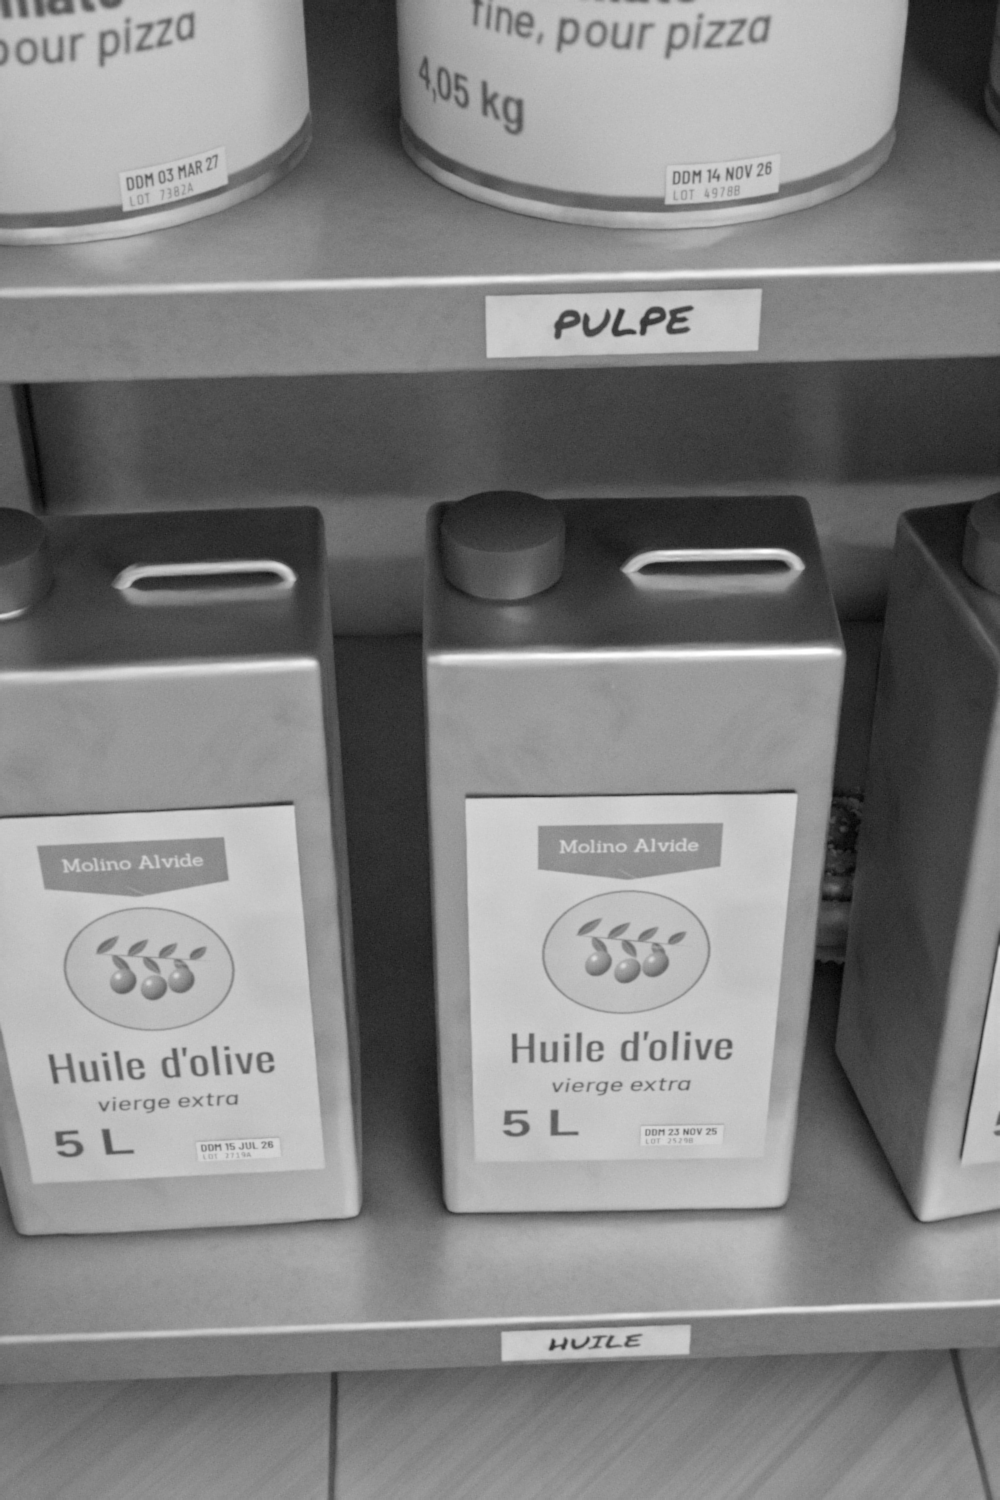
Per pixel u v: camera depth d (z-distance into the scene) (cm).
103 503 122.5
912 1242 91.6
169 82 61.1
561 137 61.9
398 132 69.0
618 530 81.5
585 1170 91.0
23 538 77.3
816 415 120.7
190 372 62.0
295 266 61.3
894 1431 102.9
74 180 61.6
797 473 122.9
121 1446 102.7
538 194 63.3
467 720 76.7
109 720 75.9
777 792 78.8
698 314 61.5
